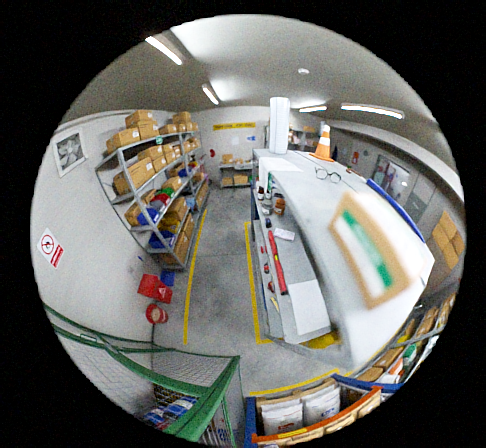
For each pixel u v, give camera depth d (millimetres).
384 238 112
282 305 571
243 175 3619
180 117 1520
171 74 327
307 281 651
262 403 412
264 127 2933
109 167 674
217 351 1041
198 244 2273
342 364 85
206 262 2000
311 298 575
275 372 816
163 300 1303
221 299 1569
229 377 410
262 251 1382
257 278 1798
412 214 1288
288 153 943
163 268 1829
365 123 1208
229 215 2860
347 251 203
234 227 2577
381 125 778
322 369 714
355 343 92
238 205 3139
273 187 1567
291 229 962
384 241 112
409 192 1280
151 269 1448
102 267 634
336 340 374
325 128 732
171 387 168
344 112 1235
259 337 1191
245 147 3398
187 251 2011
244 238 2363
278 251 820
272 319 894
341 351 830
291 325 488
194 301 1522
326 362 127
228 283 1746
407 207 1448
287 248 834
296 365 851
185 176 2175
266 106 2370
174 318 1300
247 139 3205
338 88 497
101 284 564
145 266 1393
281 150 871
